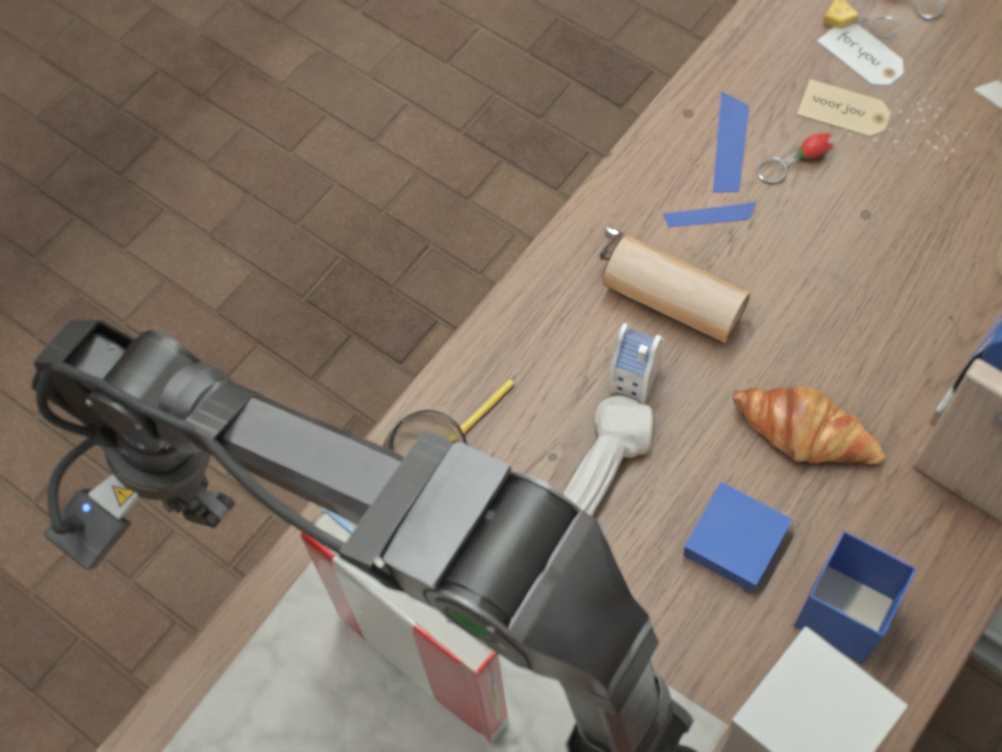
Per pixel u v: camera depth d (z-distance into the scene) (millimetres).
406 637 997
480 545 756
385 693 1145
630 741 895
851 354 1268
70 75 2575
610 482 1207
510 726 1129
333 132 2498
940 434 1146
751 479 1217
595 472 1192
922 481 1211
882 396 1248
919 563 1179
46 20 2633
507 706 1137
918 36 1424
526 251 1327
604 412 1218
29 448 2244
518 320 1294
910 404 1244
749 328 1283
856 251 1315
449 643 955
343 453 806
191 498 1057
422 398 1262
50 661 2089
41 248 2410
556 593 754
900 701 1016
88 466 2227
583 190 1355
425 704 1140
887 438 1230
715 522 1178
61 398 948
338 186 2450
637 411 1215
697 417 1245
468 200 2429
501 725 1109
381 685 1148
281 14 2621
